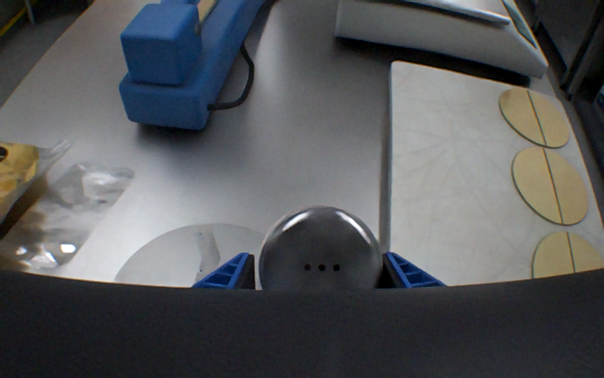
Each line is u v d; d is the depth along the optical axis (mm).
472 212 357
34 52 2099
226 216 368
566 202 363
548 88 520
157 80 376
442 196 367
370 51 537
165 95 384
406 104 444
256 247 342
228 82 484
